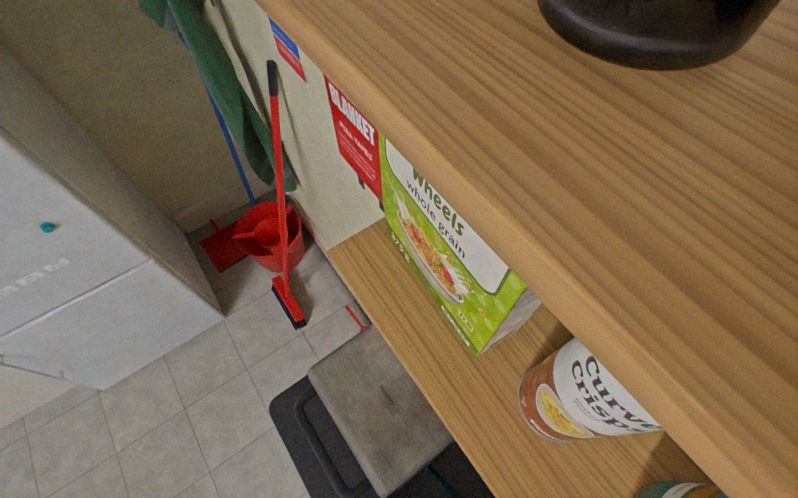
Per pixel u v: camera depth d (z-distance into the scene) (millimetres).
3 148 853
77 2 1237
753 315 83
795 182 102
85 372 1562
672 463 346
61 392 1754
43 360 1379
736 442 72
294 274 2066
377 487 704
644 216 97
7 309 1146
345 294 2007
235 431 1683
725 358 79
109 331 1473
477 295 303
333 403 773
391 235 456
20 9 1173
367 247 460
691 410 76
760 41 134
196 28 1022
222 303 1983
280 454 1638
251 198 2036
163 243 1606
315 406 881
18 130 934
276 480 1590
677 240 93
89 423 1700
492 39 134
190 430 1685
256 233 1886
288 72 917
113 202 1299
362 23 139
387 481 705
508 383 381
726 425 73
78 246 1135
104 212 1176
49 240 1069
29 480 1591
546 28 138
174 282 1491
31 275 1111
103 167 1431
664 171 104
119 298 1381
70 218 1059
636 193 100
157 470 1609
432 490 798
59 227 1059
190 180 1974
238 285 2034
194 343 1879
